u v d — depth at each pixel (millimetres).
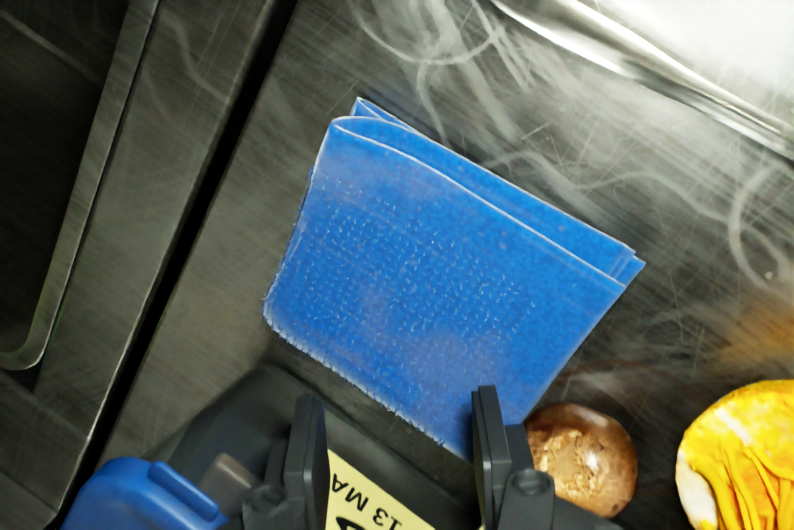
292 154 350
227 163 366
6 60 677
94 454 513
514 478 220
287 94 338
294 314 368
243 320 403
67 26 694
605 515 332
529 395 343
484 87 307
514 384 344
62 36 700
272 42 345
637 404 342
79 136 652
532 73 298
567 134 303
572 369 346
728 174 288
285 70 334
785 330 305
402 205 326
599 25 261
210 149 366
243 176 365
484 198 315
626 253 308
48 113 655
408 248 336
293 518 210
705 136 285
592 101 294
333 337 367
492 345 341
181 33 344
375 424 401
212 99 353
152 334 460
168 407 451
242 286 393
